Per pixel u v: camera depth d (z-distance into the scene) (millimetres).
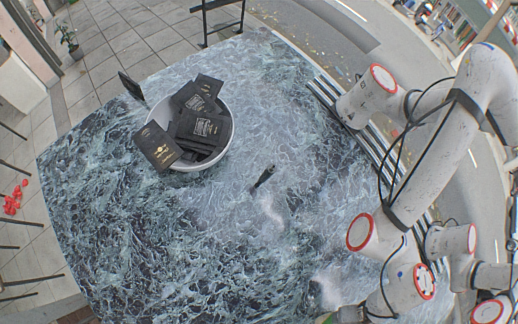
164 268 487
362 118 549
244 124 633
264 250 502
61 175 580
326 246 496
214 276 480
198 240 515
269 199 550
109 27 2271
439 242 369
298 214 533
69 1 2771
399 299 187
